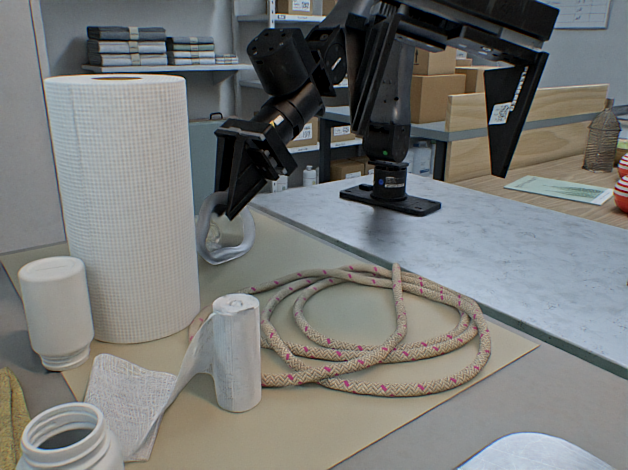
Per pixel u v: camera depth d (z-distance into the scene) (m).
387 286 0.587
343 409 0.396
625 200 1.387
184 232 0.479
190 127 3.155
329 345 0.468
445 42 0.360
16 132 1.161
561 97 1.980
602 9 3.694
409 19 0.337
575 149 2.155
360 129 0.319
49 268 0.423
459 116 1.647
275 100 0.693
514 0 0.316
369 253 0.760
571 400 0.412
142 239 0.448
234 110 3.529
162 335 0.485
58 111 0.416
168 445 0.359
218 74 3.303
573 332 0.558
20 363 0.449
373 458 0.352
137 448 0.340
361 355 0.449
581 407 0.404
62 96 0.408
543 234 0.845
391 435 0.373
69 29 2.807
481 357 0.447
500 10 0.317
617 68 3.703
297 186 3.989
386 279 0.614
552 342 0.556
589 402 0.410
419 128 1.726
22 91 1.146
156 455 0.350
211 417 0.386
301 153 3.966
